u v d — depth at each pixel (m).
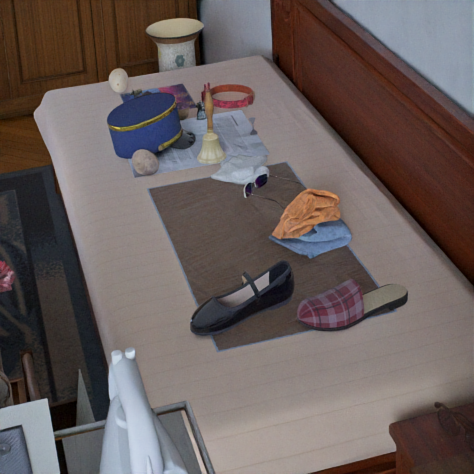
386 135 2.803
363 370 2.080
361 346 2.152
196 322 2.215
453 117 2.371
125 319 2.307
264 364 2.124
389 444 2.032
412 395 2.038
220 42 4.785
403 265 2.412
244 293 2.314
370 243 2.512
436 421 1.950
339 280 2.378
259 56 3.702
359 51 2.915
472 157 2.305
